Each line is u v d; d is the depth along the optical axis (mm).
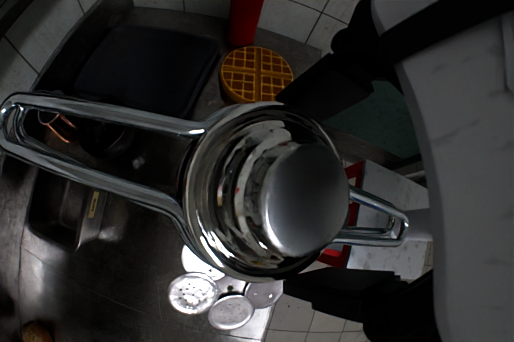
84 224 292
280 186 59
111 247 362
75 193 364
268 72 465
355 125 1097
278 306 1214
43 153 50
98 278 341
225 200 65
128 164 403
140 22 480
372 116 968
